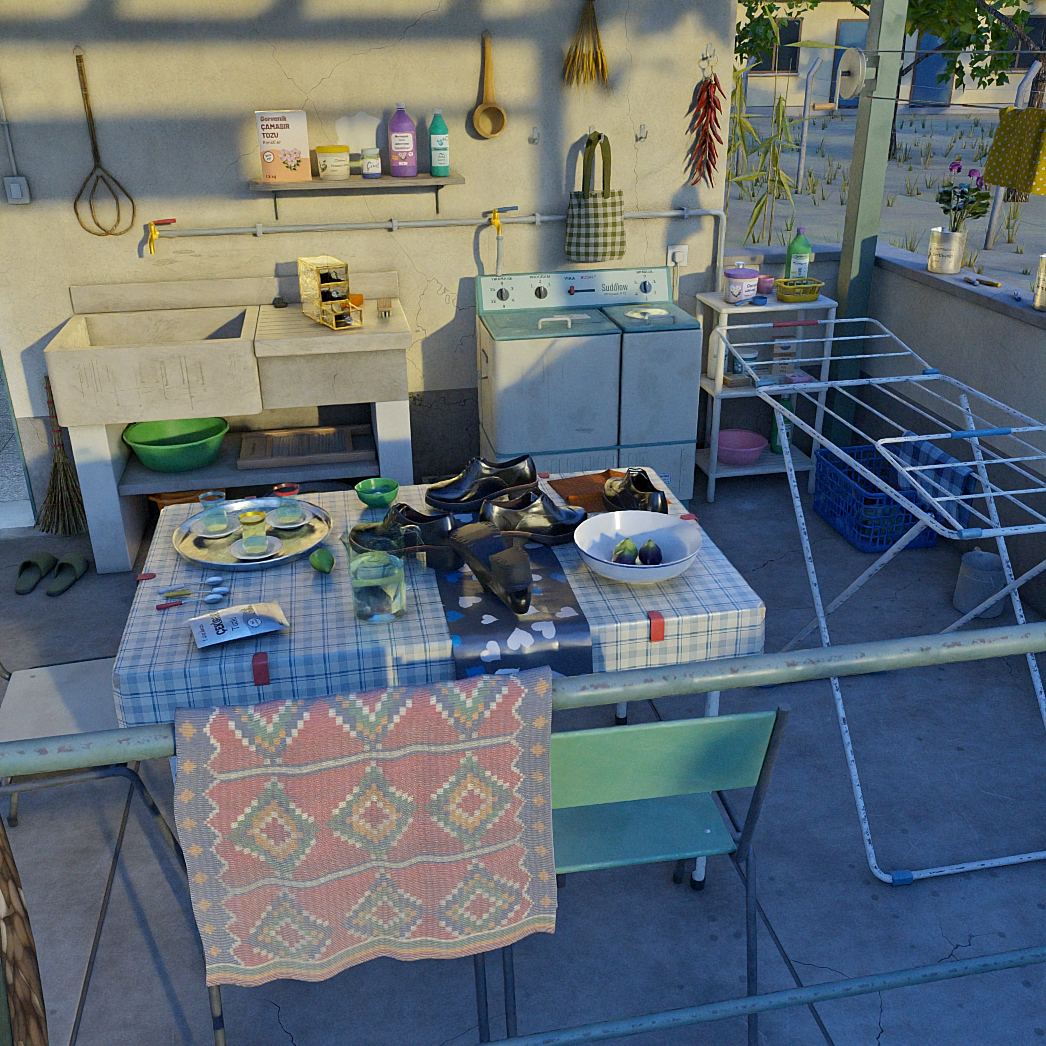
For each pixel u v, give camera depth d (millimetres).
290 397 3616
